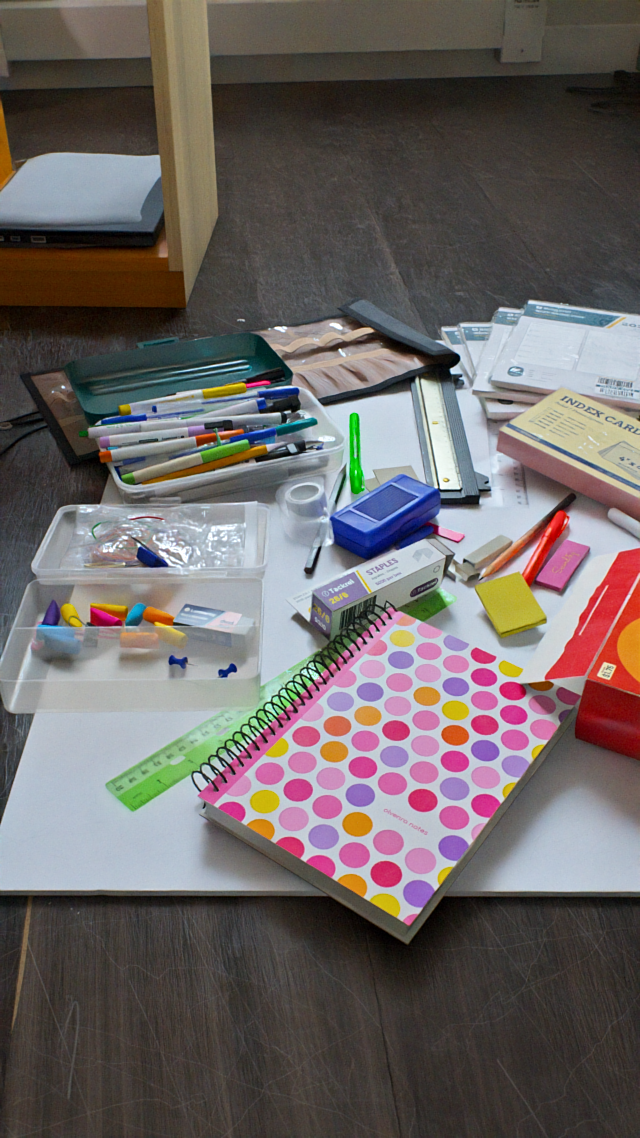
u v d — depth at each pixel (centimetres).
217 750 69.0
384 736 69.4
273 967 59.4
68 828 66.6
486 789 66.1
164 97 120.3
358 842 63.1
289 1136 51.9
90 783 69.6
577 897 63.0
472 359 116.3
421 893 60.5
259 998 57.8
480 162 184.8
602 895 62.9
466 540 91.8
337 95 225.0
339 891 61.9
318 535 91.2
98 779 69.9
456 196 169.7
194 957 59.9
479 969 59.2
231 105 218.2
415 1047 55.6
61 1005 57.6
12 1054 55.3
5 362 121.6
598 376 109.5
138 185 144.1
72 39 221.0
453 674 73.8
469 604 84.6
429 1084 54.0
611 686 68.9
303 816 64.5
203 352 118.3
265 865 64.3
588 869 64.0
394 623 77.7
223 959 59.8
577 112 212.5
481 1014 57.1
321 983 58.6
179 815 67.4
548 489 98.3
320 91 227.9
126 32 221.4
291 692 76.5
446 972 59.1
